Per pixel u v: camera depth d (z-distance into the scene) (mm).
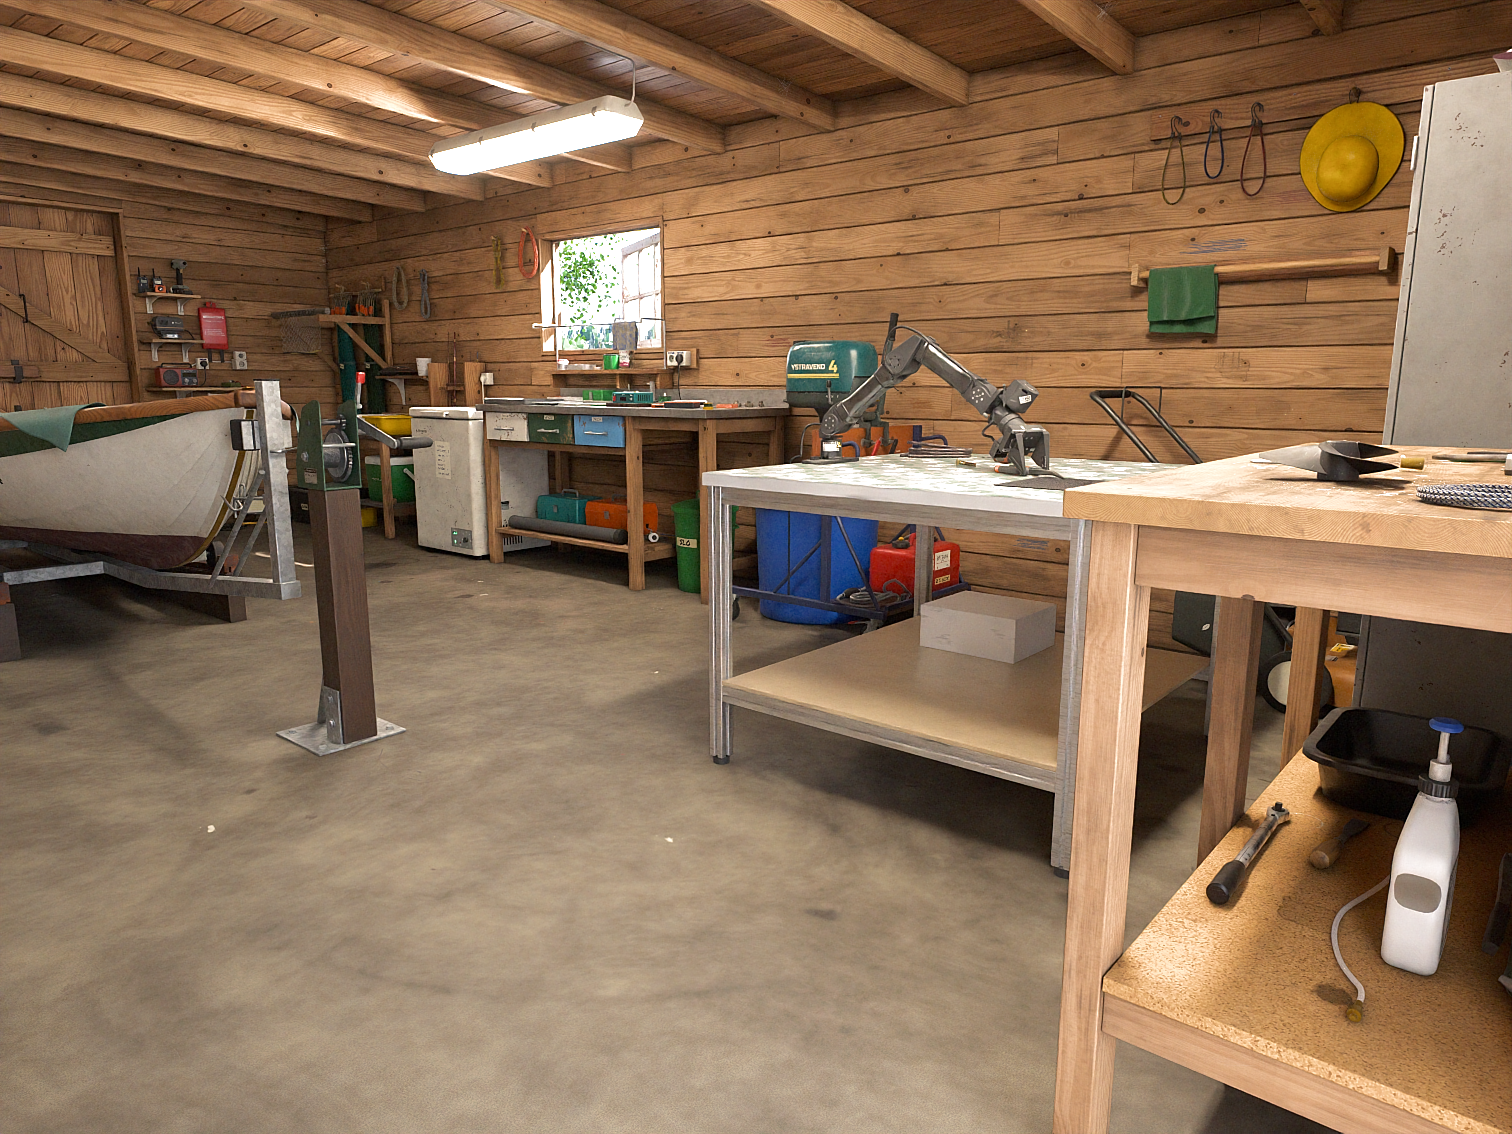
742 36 3655
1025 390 2443
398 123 4912
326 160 5343
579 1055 1502
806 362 4076
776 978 1697
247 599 4649
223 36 3700
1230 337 3503
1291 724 2020
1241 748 1583
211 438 3020
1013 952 1775
